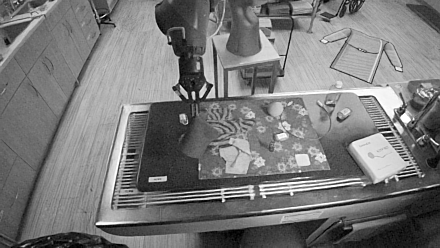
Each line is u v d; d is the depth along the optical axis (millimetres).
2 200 1479
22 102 1787
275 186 1074
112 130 2292
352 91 1273
